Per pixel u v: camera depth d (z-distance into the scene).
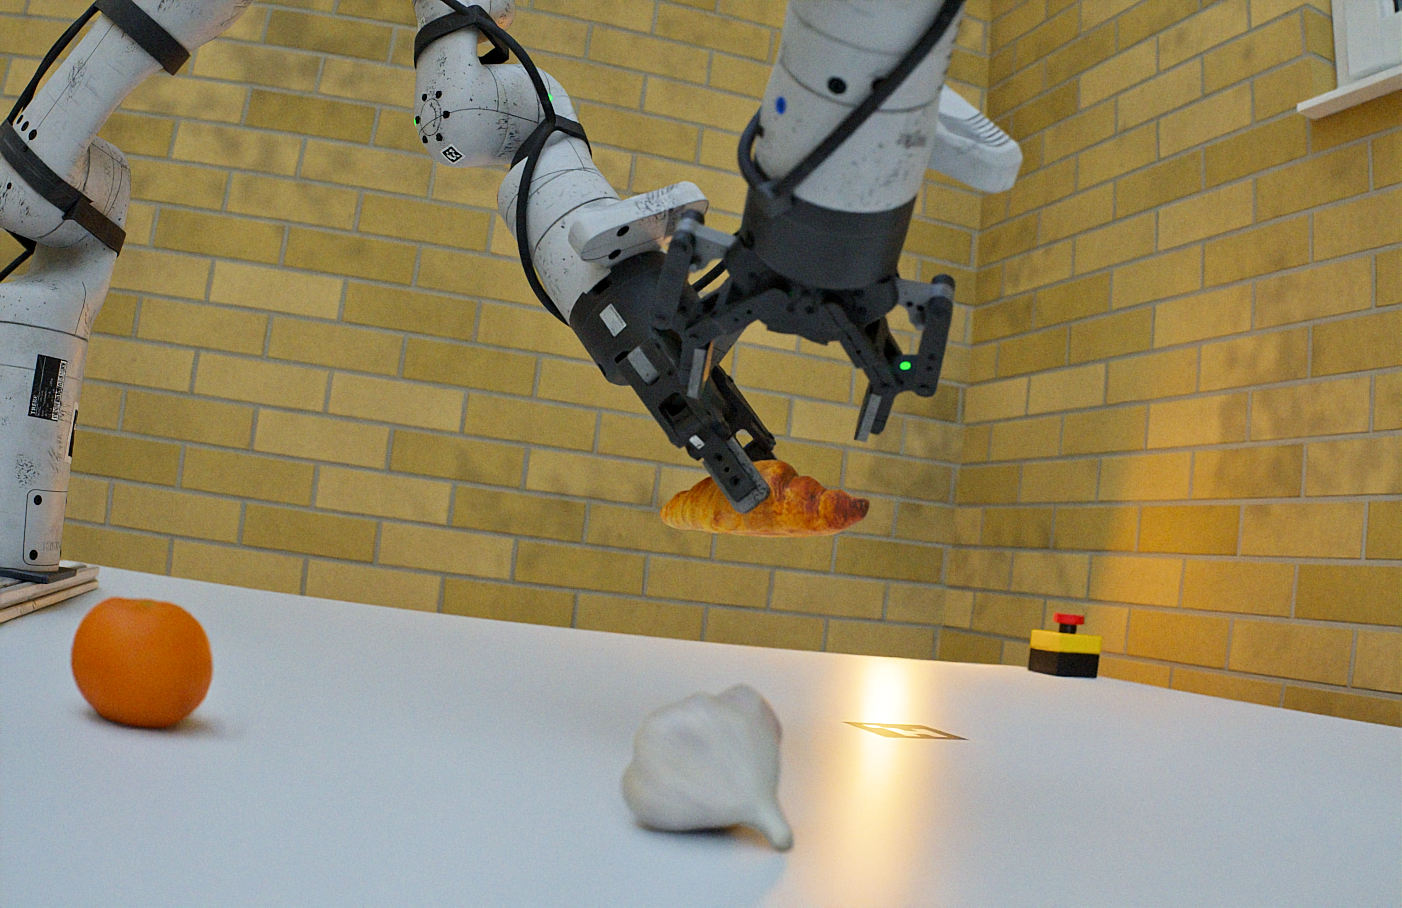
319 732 0.513
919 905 0.352
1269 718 1.063
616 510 1.991
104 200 0.787
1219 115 1.581
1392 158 1.248
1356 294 1.298
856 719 0.829
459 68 0.736
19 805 0.298
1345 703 1.229
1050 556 1.879
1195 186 1.626
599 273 0.703
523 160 0.737
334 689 0.649
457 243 1.926
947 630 2.157
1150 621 1.611
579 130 0.762
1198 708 1.132
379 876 0.313
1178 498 1.592
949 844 0.445
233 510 1.791
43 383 0.751
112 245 0.800
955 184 2.230
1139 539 1.665
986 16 2.280
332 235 1.860
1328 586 1.289
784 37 0.464
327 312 1.853
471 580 1.909
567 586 1.959
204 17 0.753
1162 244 1.693
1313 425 1.351
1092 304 1.856
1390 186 1.250
